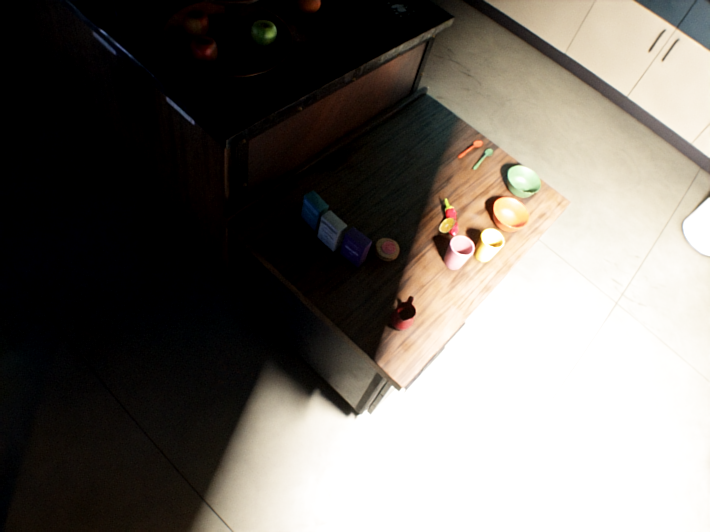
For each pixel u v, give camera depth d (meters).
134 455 1.691
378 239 1.661
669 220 2.802
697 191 2.993
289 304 1.680
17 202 2.102
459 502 1.809
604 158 2.967
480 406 2.017
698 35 2.649
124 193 2.226
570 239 2.573
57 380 1.766
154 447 1.717
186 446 1.740
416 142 1.928
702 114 2.874
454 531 1.753
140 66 1.395
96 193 2.200
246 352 1.958
